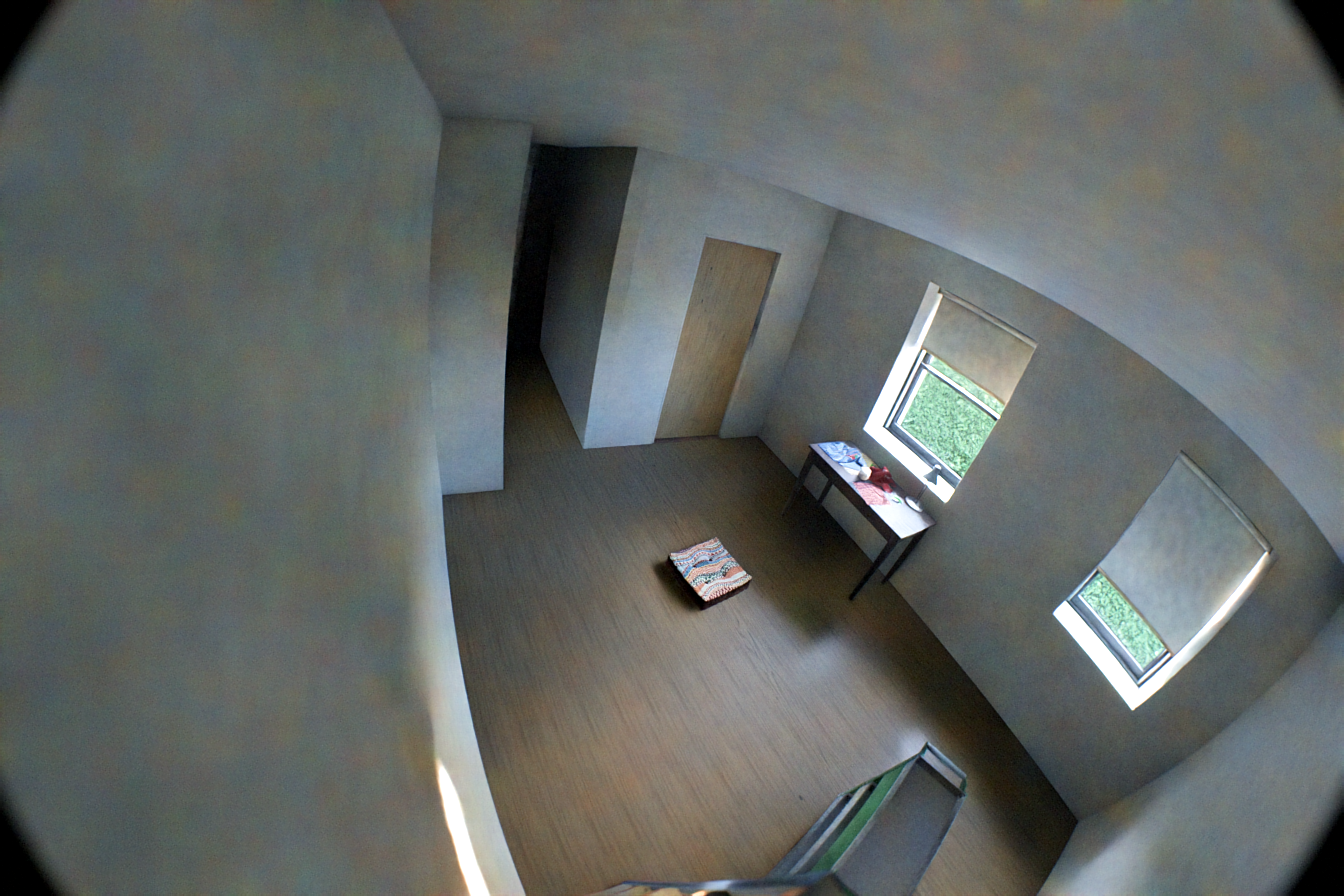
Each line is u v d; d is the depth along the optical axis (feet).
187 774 0.217
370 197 1.745
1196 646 3.615
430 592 4.369
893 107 1.498
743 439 15.739
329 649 1.006
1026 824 4.985
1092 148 0.779
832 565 11.257
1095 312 4.317
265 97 0.466
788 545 11.578
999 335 8.462
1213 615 3.520
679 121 3.876
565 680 7.127
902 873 3.166
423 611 3.476
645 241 10.003
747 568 10.556
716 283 11.825
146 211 0.239
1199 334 1.497
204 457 0.494
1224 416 2.988
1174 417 4.427
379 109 1.487
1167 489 4.917
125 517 0.256
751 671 8.121
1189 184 0.485
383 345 2.603
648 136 5.965
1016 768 6.276
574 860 4.474
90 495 0.187
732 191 10.024
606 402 12.433
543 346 17.566
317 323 1.184
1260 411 1.359
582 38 1.563
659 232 9.998
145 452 0.315
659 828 5.196
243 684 0.475
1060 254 2.587
